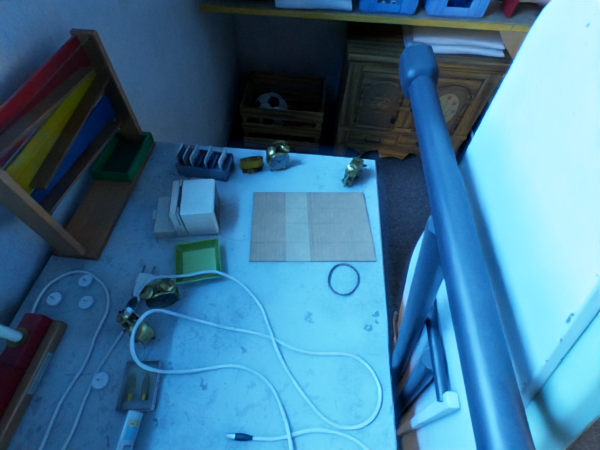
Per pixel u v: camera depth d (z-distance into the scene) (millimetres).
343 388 496
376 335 543
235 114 2091
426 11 1236
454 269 169
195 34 1291
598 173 109
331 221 672
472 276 162
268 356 522
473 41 1334
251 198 709
